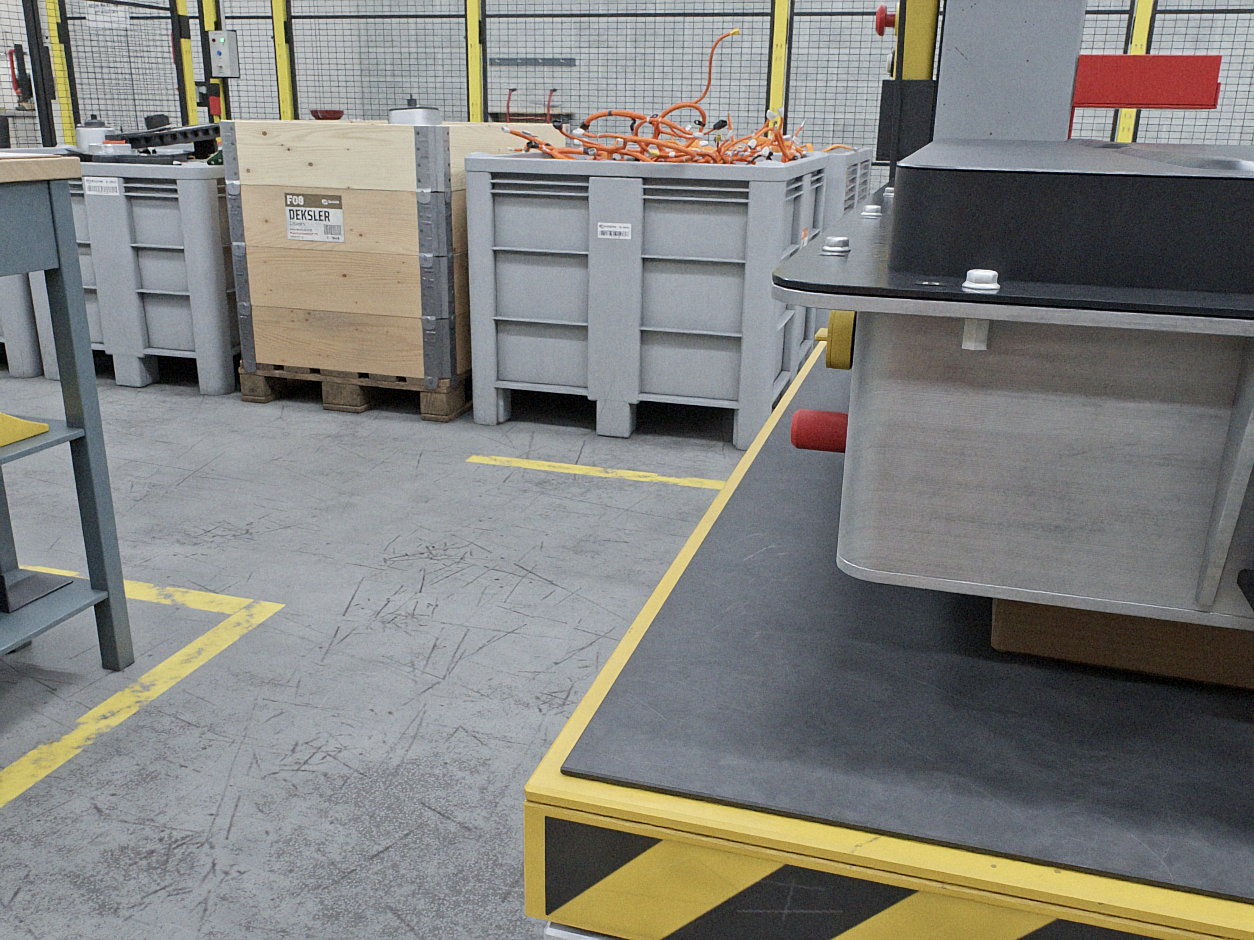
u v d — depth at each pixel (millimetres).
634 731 484
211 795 1631
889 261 488
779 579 647
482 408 3575
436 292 3482
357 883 1451
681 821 433
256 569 2433
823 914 427
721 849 432
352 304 3578
